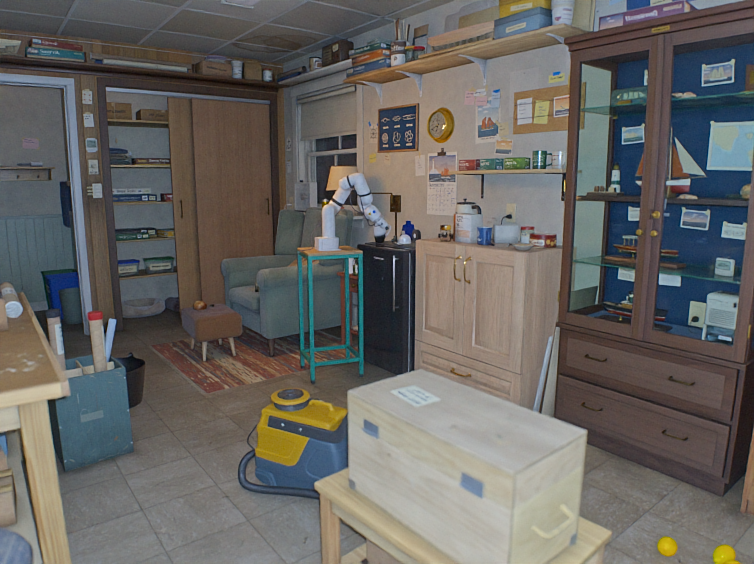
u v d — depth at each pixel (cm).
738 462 204.1
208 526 190.6
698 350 202.2
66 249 531.7
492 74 317.2
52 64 383.9
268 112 511.8
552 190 293.9
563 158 269.4
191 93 462.0
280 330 379.2
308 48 454.7
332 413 205.7
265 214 524.8
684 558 170.3
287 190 530.5
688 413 209.1
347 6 345.6
